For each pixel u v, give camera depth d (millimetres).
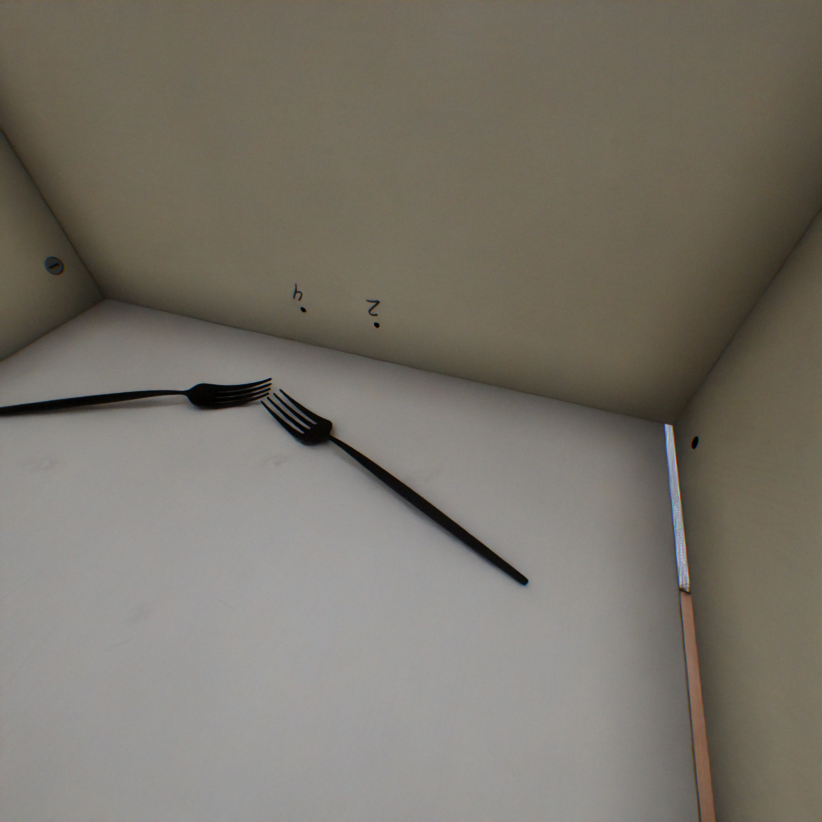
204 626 202
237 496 253
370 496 255
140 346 353
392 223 259
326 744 172
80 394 312
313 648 196
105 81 253
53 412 299
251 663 191
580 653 197
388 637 200
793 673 139
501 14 178
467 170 225
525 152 211
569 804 160
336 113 226
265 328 363
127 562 223
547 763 169
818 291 176
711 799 726
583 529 242
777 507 168
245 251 311
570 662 194
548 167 212
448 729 176
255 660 192
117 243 347
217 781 163
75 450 275
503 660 194
